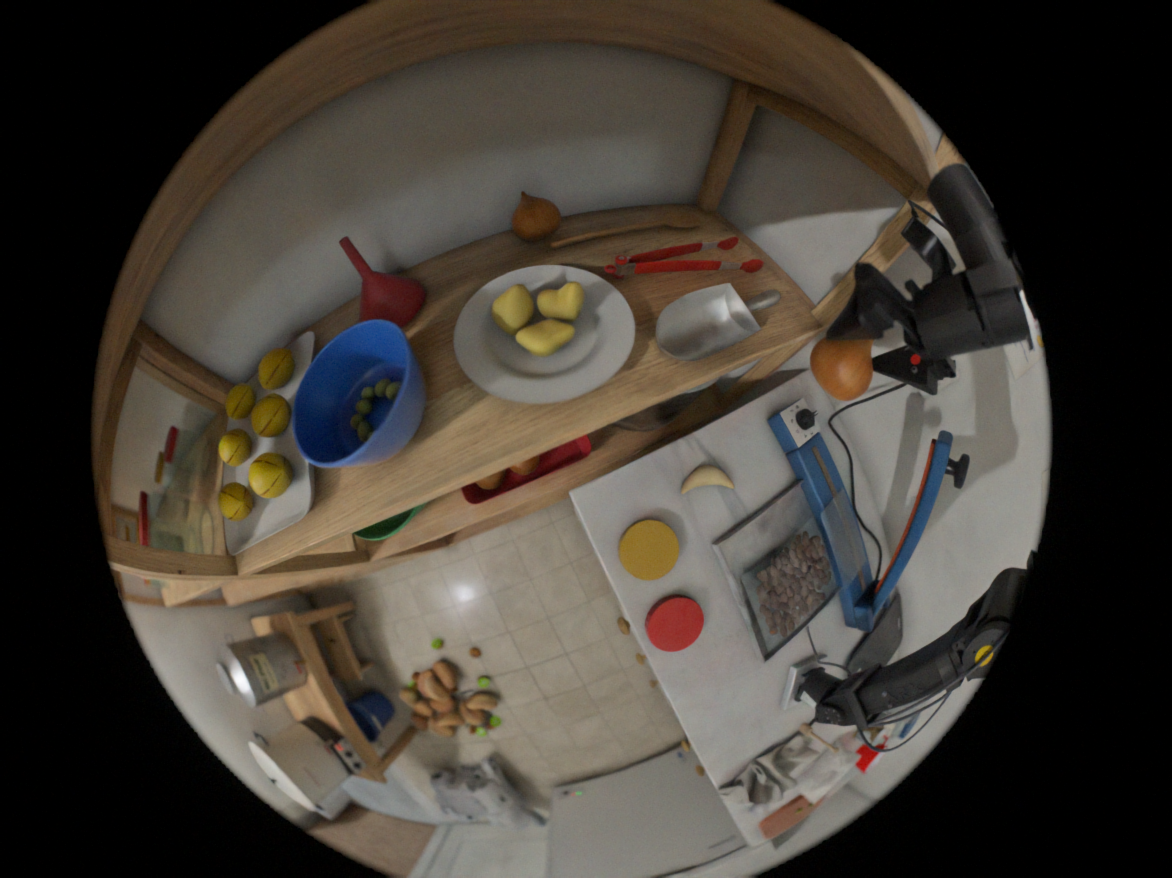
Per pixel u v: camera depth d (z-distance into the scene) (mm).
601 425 261
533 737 788
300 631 588
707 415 647
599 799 501
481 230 336
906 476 240
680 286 308
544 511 1152
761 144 225
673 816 294
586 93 172
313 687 464
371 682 832
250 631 466
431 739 738
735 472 341
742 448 352
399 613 983
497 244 339
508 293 239
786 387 385
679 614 271
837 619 254
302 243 195
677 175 333
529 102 171
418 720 718
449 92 125
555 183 303
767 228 339
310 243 204
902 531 250
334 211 190
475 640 962
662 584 297
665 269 303
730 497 330
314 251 217
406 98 109
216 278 121
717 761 188
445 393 259
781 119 155
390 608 988
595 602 1025
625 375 263
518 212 283
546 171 280
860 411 319
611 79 153
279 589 473
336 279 276
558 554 1093
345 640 812
